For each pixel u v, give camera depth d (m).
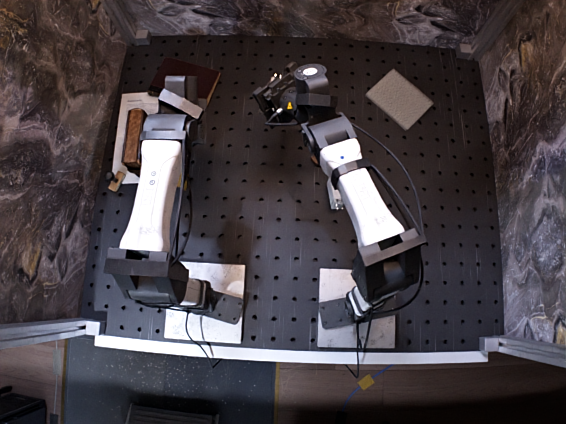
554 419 1.515
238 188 1.006
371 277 0.517
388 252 0.494
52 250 0.798
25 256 0.700
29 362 1.581
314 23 1.060
